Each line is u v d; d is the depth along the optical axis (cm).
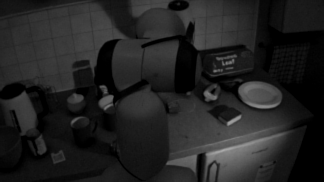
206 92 140.3
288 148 135.6
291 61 179.4
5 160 97.0
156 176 71.5
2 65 134.8
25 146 116.1
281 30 158.1
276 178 147.1
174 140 118.8
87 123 118.2
